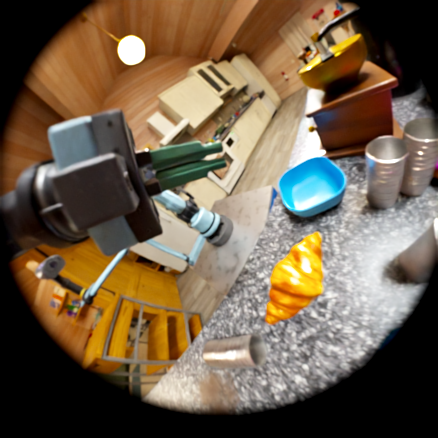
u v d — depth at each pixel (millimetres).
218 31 1871
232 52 2723
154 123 1933
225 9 1298
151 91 2050
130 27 1063
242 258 371
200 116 2312
